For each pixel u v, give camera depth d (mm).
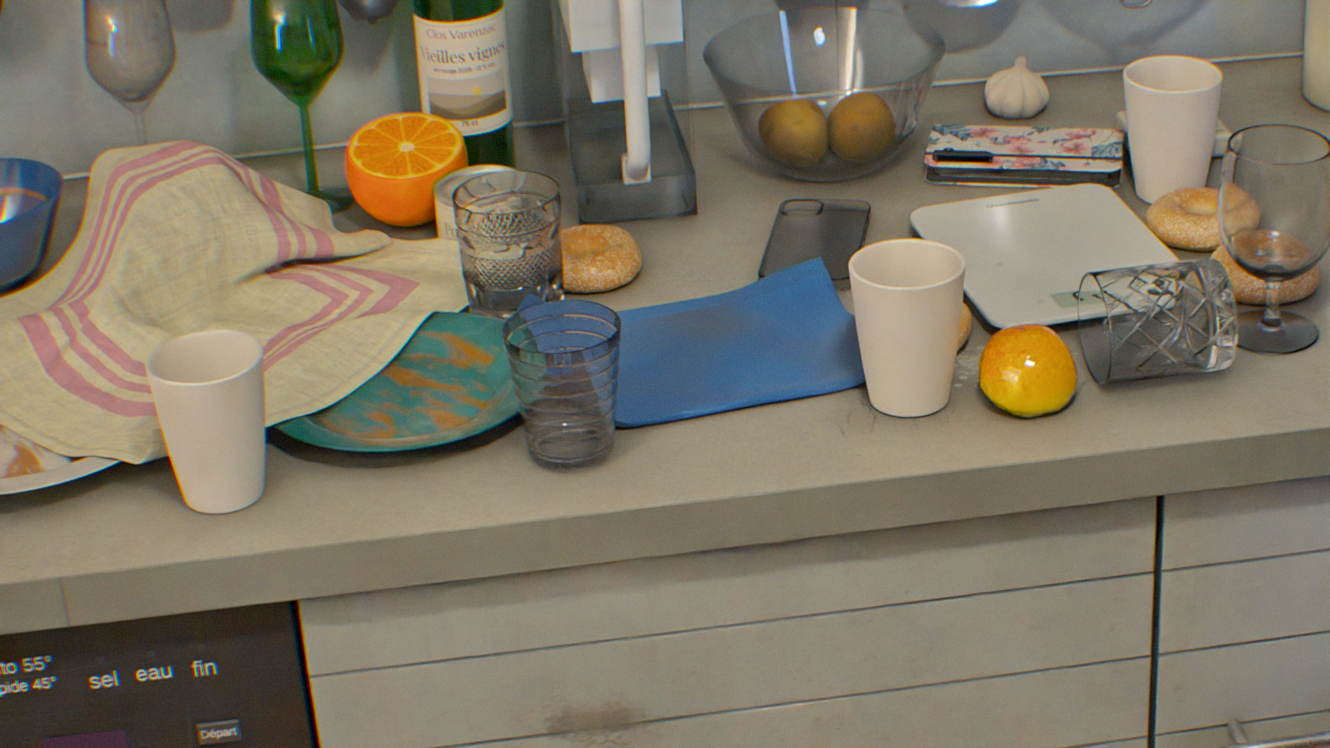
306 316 2062
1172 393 1935
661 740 1927
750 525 1833
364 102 2338
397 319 2008
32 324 2011
